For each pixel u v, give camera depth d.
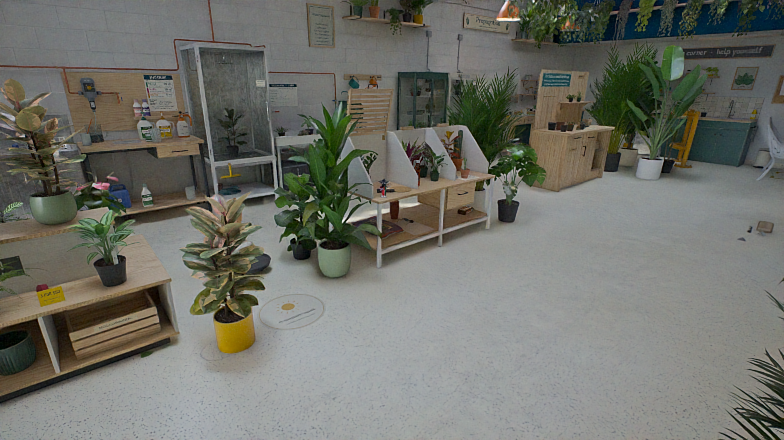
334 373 2.225
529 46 9.002
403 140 3.970
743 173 7.350
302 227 3.454
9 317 1.913
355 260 3.628
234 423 1.895
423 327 2.649
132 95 4.486
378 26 6.326
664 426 1.903
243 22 5.041
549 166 5.989
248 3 5.019
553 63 9.812
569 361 2.340
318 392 2.088
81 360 2.177
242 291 2.501
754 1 6.576
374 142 3.743
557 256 3.754
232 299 2.298
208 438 1.814
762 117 7.849
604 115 6.972
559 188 5.949
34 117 1.958
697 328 2.669
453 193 3.852
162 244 3.935
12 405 1.986
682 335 2.593
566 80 6.278
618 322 2.727
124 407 1.981
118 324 2.261
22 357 2.063
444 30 7.240
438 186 3.748
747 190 6.169
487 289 3.144
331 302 2.937
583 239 4.169
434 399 2.050
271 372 2.228
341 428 1.874
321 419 1.922
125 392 2.075
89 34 4.127
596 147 6.662
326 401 2.030
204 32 4.792
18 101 2.043
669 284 3.251
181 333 2.561
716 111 8.364
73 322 2.361
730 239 4.209
